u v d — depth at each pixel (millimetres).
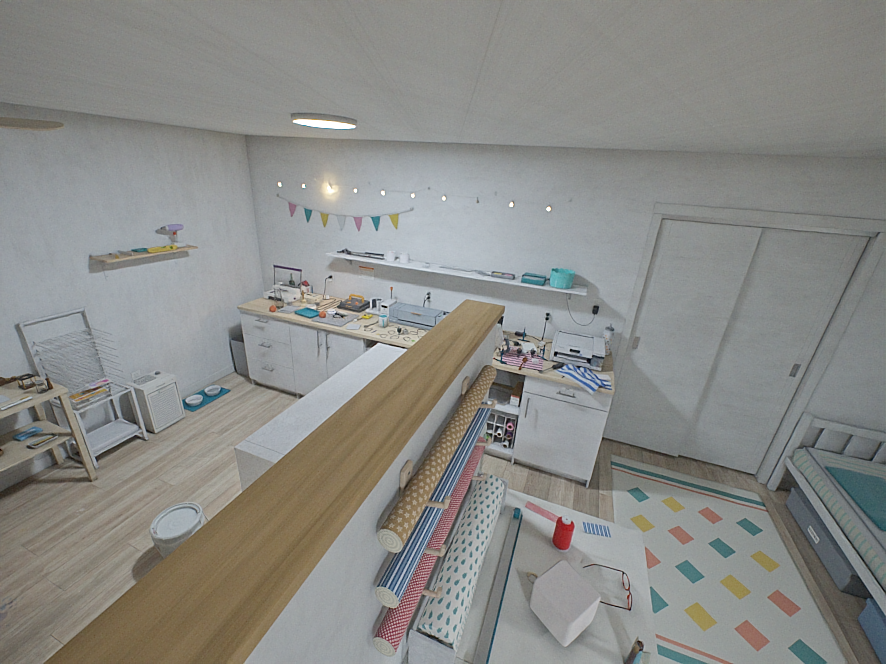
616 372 3249
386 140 3318
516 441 3027
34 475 2746
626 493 2918
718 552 2493
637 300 2998
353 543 629
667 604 2162
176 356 3603
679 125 1531
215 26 733
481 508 1376
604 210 2882
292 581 447
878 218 2348
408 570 756
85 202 2739
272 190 3934
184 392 3742
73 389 2888
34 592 2025
